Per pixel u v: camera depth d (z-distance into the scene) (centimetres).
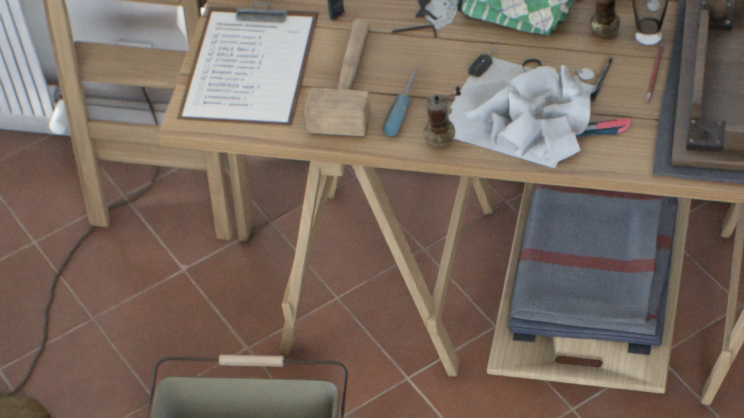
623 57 360.0
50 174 455.1
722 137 340.5
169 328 425.7
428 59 361.2
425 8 369.5
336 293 430.3
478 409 409.6
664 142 345.4
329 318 426.0
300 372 417.1
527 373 399.5
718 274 430.3
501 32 365.1
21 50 428.4
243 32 366.7
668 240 413.1
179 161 422.6
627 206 419.0
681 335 420.1
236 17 368.6
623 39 363.0
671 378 413.1
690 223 439.8
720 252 434.3
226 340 423.2
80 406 413.3
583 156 344.9
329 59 362.0
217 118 353.0
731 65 353.7
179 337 424.0
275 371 417.4
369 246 438.4
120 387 416.0
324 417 404.5
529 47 362.4
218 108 354.5
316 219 415.5
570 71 358.1
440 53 362.1
